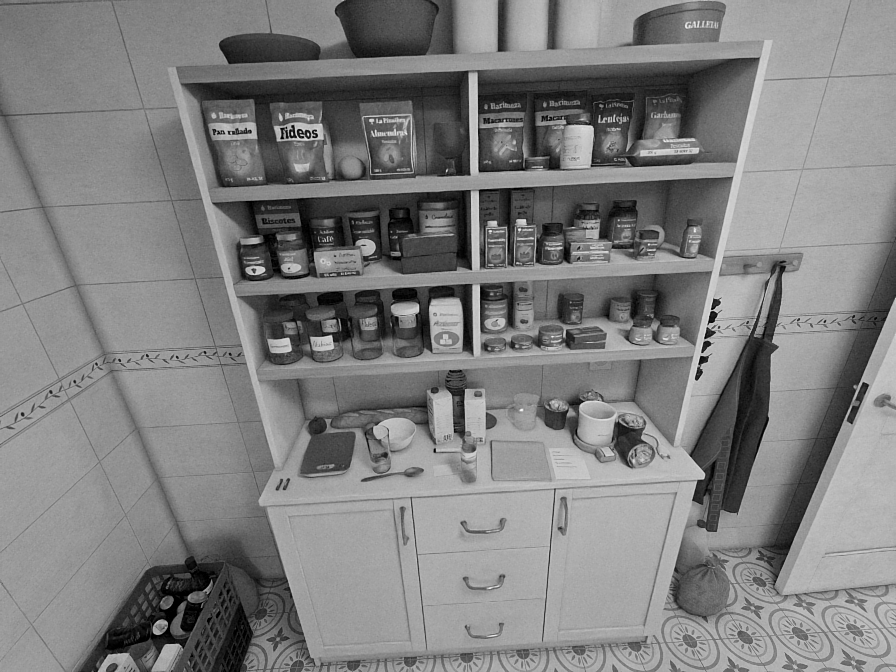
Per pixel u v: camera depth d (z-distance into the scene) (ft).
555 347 4.041
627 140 3.941
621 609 5.057
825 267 4.776
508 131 3.816
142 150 4.035
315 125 3.237
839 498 5.185
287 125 3.203
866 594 5.904
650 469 4.224
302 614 4.841
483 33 3.183
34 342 4.049
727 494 5.828
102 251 4.411
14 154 3.956
